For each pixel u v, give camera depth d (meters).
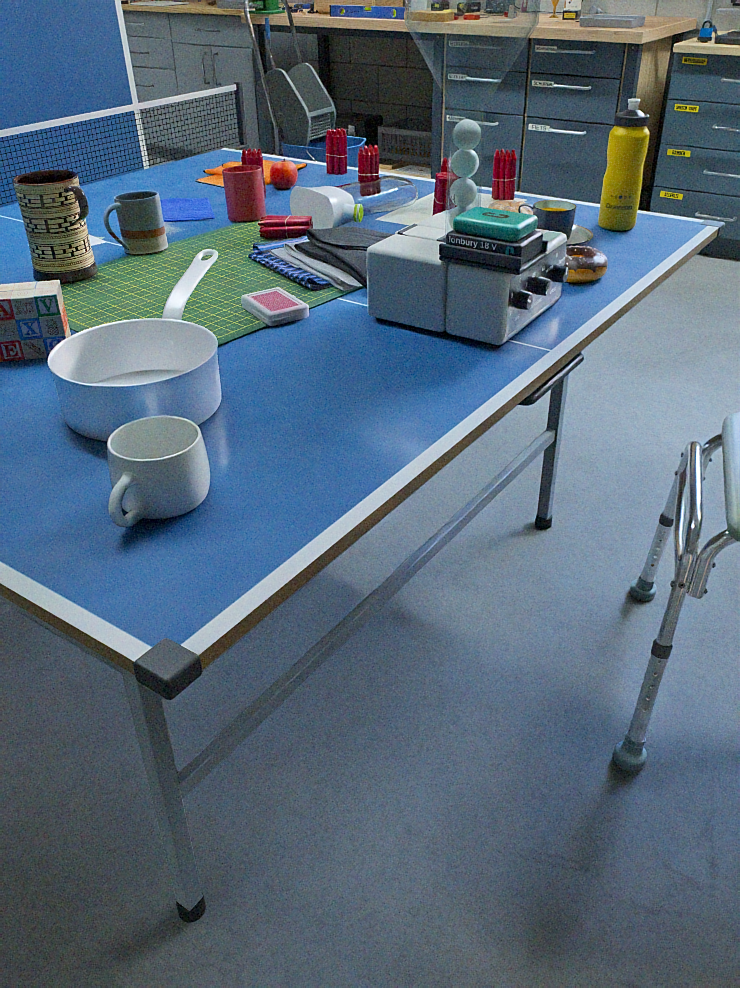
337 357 1.212
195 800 1.495
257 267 1.532
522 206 1.764
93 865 1.394
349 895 1.344
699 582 1.379
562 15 3.956
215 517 0.886
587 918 1.308
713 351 3.034
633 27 3.596
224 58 5.004
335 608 1.913
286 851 1.410
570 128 3.894
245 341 1.264
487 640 1.821
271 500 0.911
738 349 3.045
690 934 1.285
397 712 1.657
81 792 1.513
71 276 1.472
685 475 1.661
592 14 4.179
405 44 4.853
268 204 1.893
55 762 1.568
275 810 1.476
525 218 1.155
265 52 4.695
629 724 1.624
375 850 1.409
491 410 1.073
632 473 2.367
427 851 1.406
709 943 1.273
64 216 1.425
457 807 1.476
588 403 2.717
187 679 0.710
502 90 3.994
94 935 1.296
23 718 1.658
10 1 2.120
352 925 1.304
